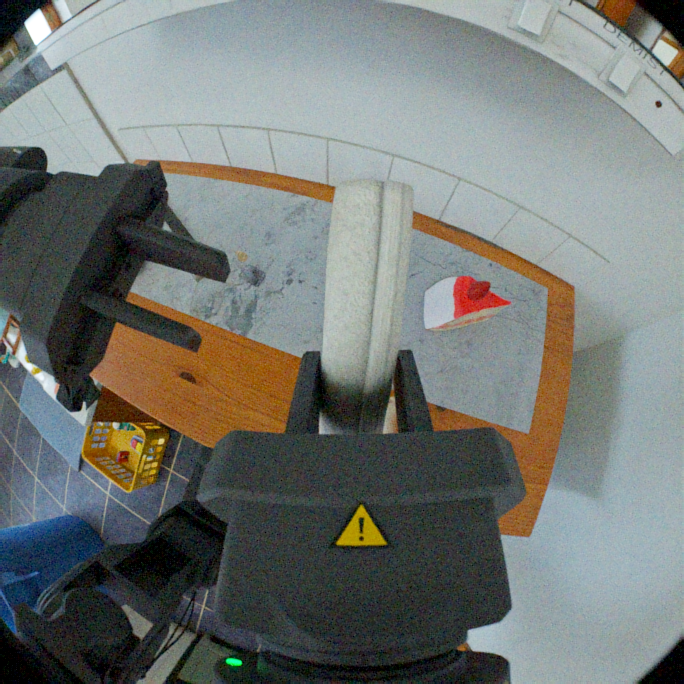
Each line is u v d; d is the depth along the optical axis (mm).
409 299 401
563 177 260
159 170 119
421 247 424
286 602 51
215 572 441
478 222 404
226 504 80
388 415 363
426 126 288
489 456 79
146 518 1019
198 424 349
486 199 354
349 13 164
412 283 408
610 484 376
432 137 301
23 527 570
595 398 521
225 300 391
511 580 500
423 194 397
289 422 108
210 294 393
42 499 949
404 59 207
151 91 291
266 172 456
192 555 417
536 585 414
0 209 63
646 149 147
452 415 365
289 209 433
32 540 542
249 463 82
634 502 293
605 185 229
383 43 194
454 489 72
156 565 371
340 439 88
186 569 363
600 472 419
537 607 364
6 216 68
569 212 304
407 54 200
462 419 364
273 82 275
